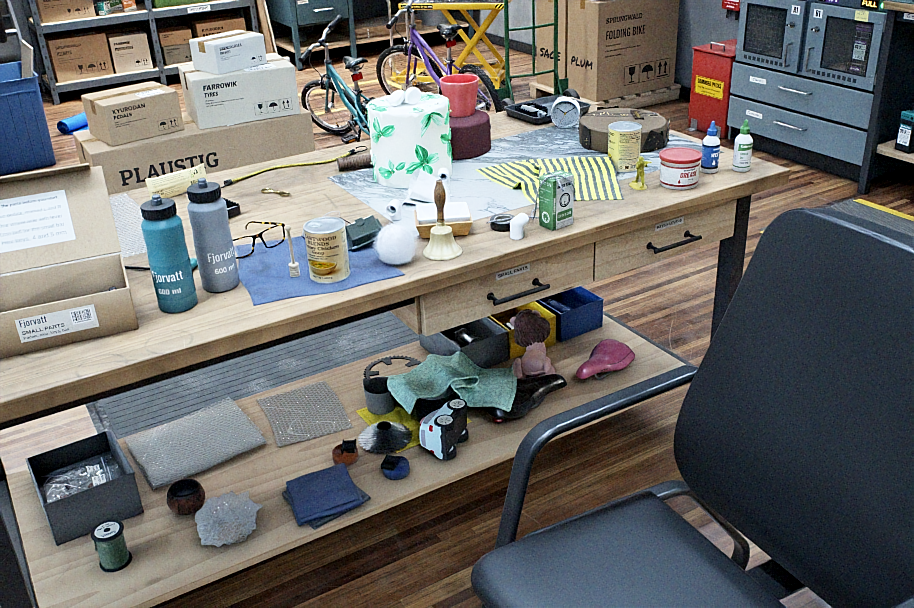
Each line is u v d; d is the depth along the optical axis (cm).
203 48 363.8
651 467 261.8
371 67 723.8
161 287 169.8
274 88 373.1
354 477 226.5
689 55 589.7
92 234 176.2
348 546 238.1
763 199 440.1
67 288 175.9
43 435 289.3
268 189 230.2
